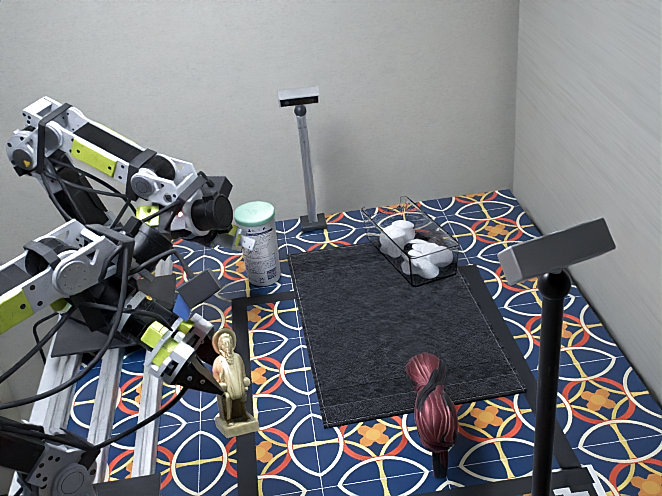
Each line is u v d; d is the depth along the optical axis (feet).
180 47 6.228
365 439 4.353
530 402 4.481
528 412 4.418
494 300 5.311
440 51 6.506
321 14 6.233
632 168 4.647
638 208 4.643
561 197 5.866
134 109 6.434
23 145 4.683
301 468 4.218
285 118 6.633
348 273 5.709
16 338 7.405
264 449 4.356
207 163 6.751
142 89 6.359
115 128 6.496
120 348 5.087
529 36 6.065
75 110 4.714
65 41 6.098
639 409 4.366
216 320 5.394
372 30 6.347
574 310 5.146
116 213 6.883
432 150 6.952
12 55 6.103
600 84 4.922
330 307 5.382
